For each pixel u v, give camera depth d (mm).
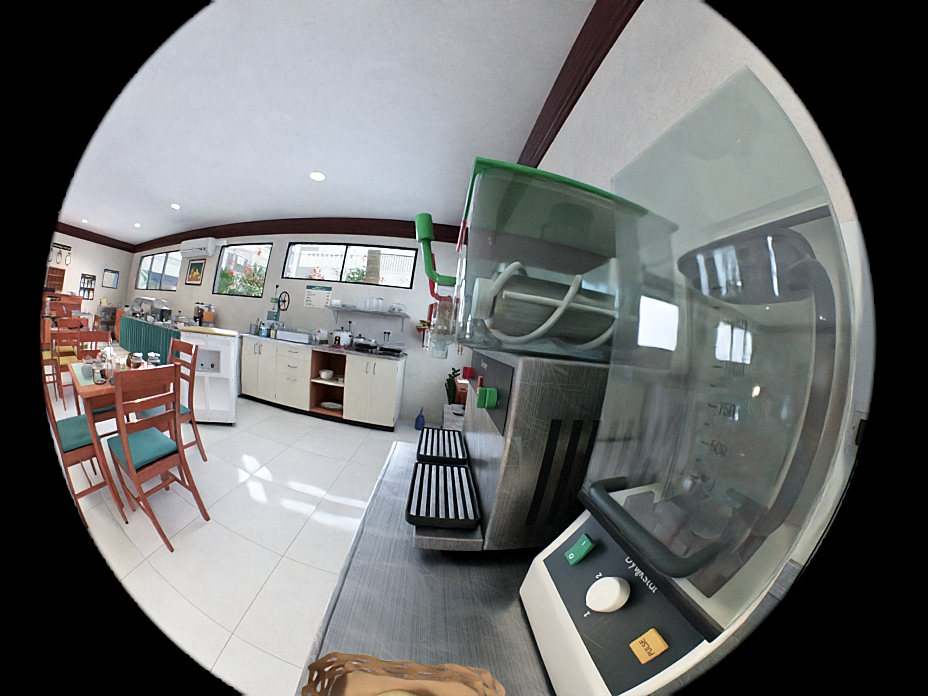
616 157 636
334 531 1084
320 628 113
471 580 237
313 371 2772
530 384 280
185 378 1133
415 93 1122
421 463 459
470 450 507
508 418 286
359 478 1731
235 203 2389
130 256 2654
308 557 820
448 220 3159
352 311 3307
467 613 179
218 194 2035
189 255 2920
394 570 240
